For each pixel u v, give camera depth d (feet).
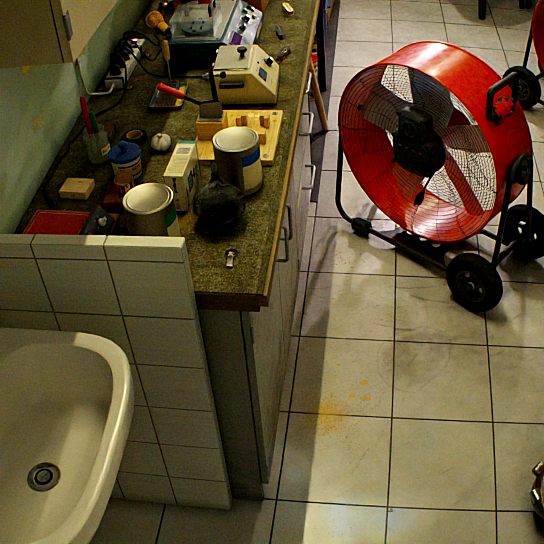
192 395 5.734
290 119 6.497
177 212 5.732
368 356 8.022
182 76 7.186
